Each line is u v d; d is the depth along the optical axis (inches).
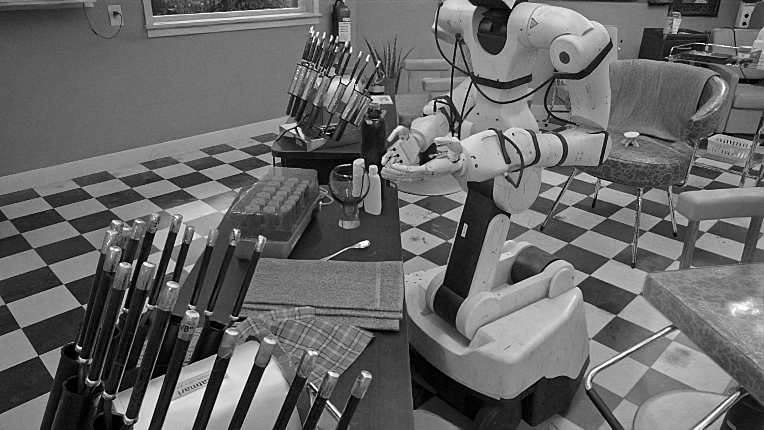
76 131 144.39
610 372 80.65
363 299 42.72
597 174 107.59
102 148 150.43
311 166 80.66
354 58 203.84
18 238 115.75
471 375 63.91
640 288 101.47
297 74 79.71
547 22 49.24
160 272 26.72
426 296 70.06
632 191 144.16
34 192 138.00
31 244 113.45
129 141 155.02
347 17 186.96
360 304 42.05
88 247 112.64
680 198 65.49
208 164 158.18
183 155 164.95
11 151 135.37
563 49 48.58
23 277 101.92
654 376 80.01
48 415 21.59
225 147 172.36
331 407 27.73
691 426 69.62
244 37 169.71
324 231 55.63
